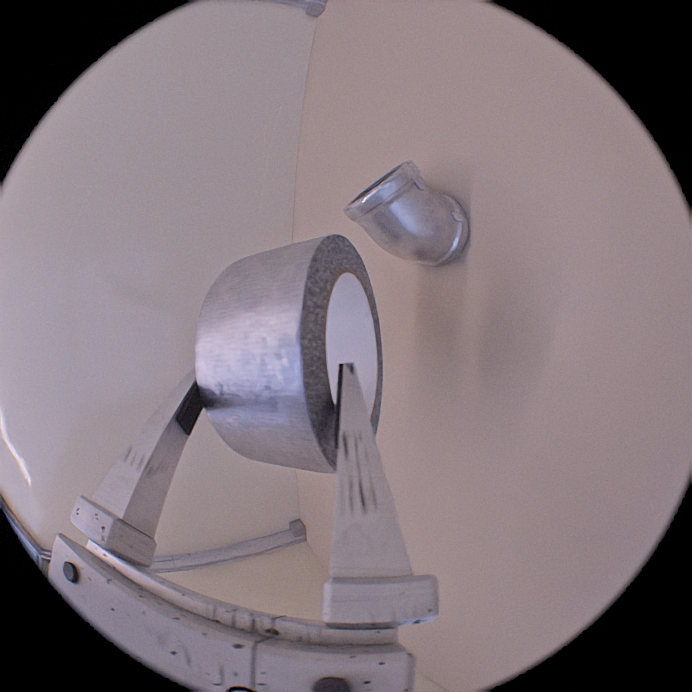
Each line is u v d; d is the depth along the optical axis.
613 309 0.090
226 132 0.327
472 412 0.189
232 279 0.098
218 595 0.419
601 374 0.100
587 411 0.108
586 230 0.095
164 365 0.395
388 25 0.146
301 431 0.081
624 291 0.081
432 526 0.230
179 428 0.081
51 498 0.256
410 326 0.240
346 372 0.097
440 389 0.217
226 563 0.531
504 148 0.125
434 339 0.217
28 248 0.181
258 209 0.408
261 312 0.083
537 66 0.062
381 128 0.222
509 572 0.140
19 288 0.186
